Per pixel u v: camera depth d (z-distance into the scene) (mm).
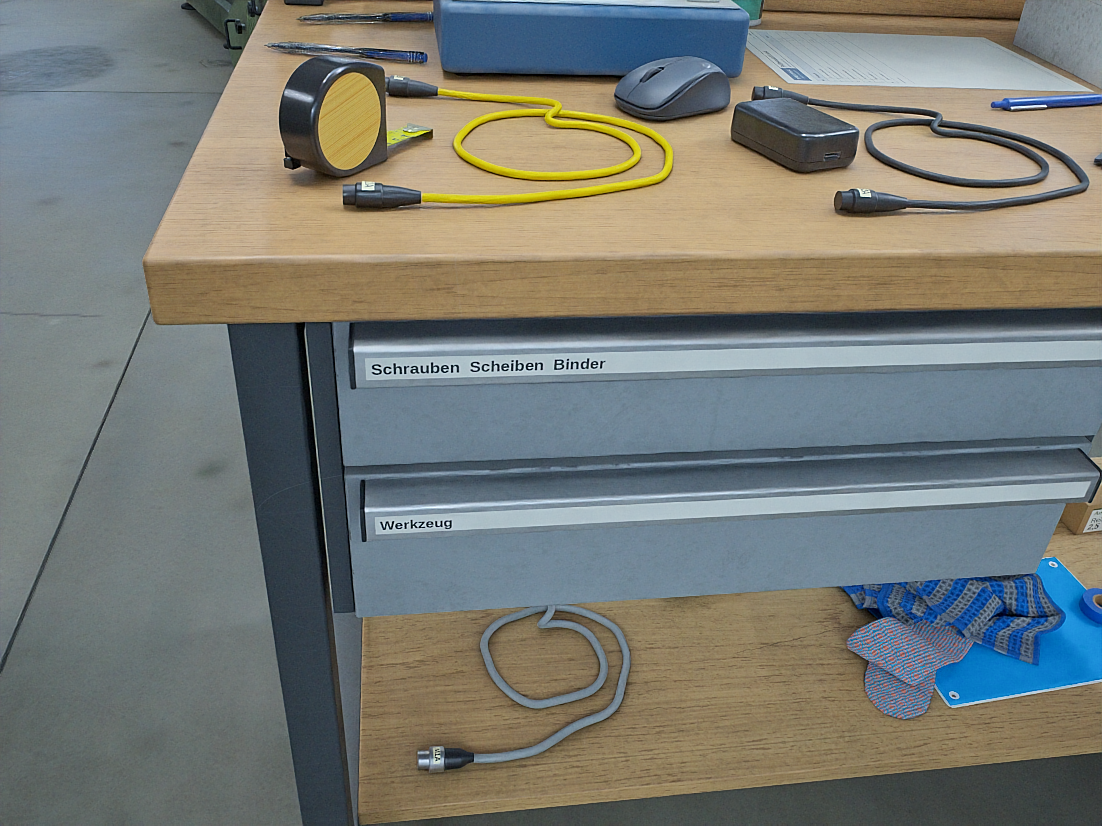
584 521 624
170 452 1807
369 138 612
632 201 600
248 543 1613
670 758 1044
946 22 1130
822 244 561
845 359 583
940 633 1212
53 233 2571
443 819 1213
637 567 696
